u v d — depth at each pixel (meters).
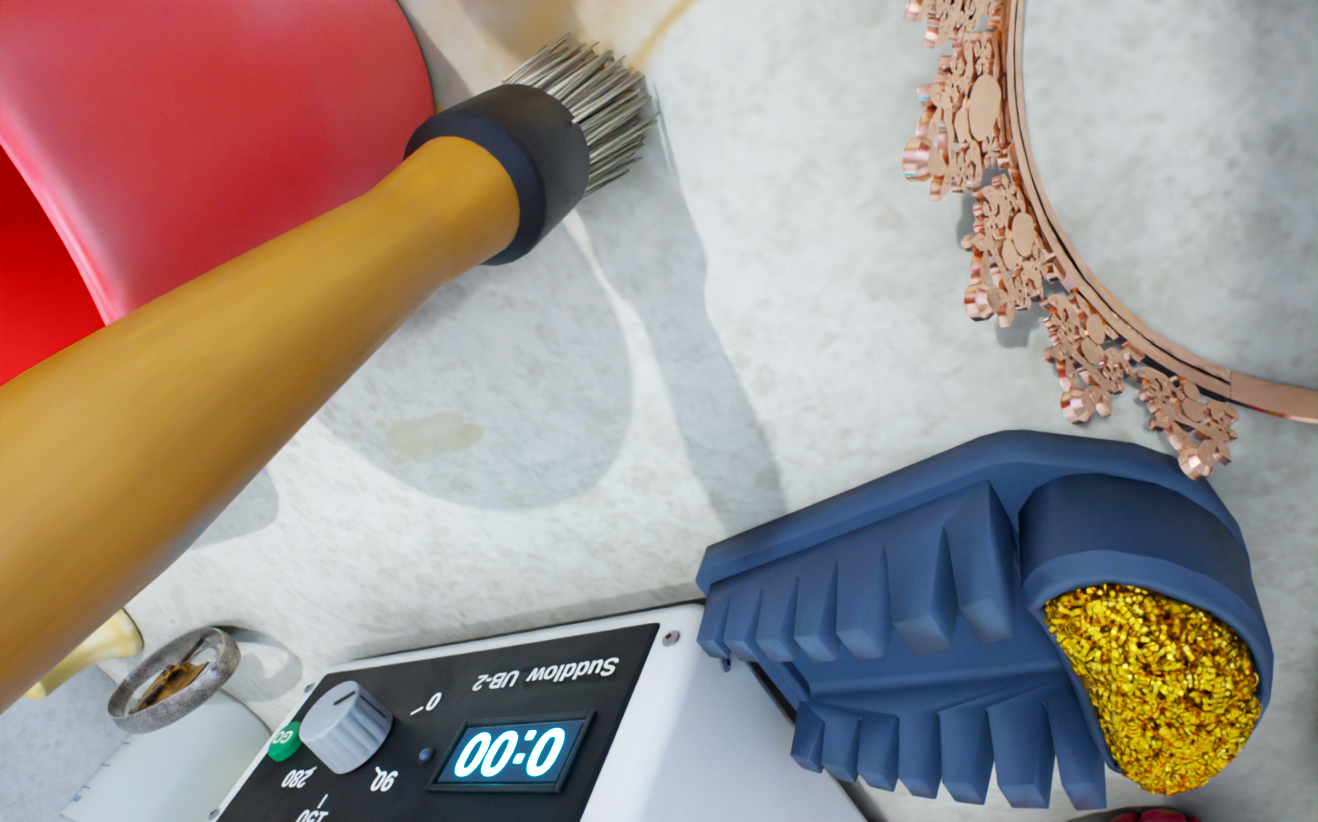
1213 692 0.124
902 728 0.194
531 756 0.192
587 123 0.127
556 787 0.177
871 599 0.158
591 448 0.205
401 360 0.209
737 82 0.139
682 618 0.208
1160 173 0.123
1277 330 0.131
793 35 0.131
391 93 0.139
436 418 0.218
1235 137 0.116
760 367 0.173
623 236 0.165
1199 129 0.117
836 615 0.168
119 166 0.082
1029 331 0.148
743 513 0.201
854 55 0.129
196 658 0.392
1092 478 0.147
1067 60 0.119
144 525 0.059
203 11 0.099
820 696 0.217
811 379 0.170
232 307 0.071
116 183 0.081
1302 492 0.146
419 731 0.231
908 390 0.164
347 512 0.261
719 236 0.158
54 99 0.075
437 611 0.280
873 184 0.141
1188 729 0.128
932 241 0.144
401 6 0.150
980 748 0.179
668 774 0.177
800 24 0.129
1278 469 0.145
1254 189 0.119
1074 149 0.126
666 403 0.188
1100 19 0.113
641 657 0.202
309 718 0.239
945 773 0.177
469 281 0.186
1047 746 0.174
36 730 0.430
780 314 0.164
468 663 0.248
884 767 0.188
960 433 0.166
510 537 0.240
